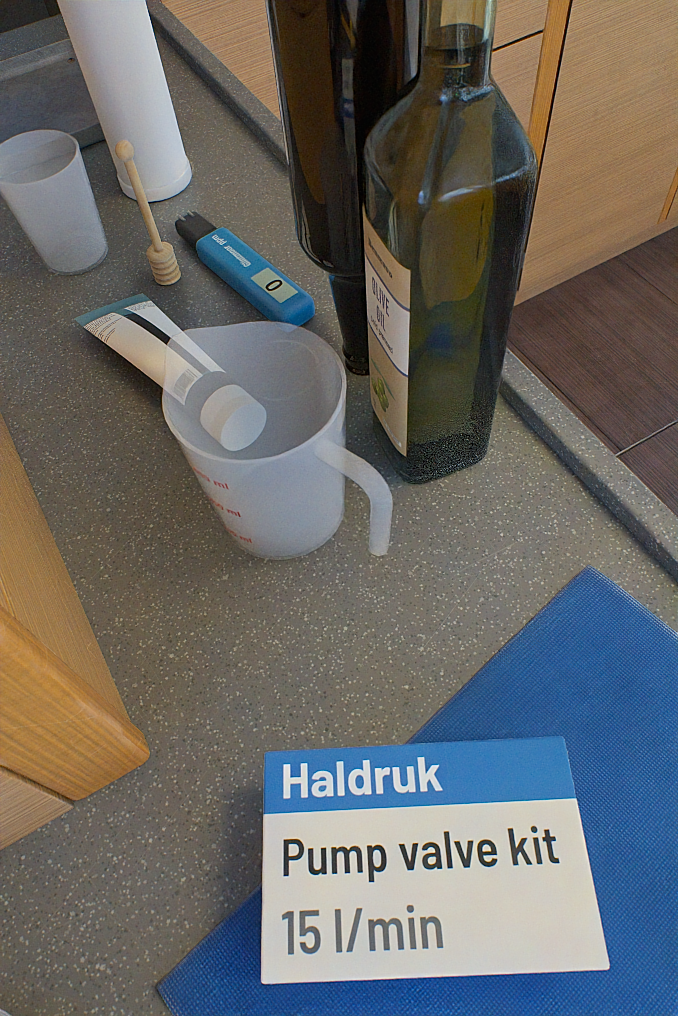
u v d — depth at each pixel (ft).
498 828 0.971
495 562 1.369
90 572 1.418
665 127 5.063
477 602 1.329
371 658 1.287
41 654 0.844
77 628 1.215
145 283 1.848
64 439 1.599
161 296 1.819
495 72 3.987
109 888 1.123
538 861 0.947
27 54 2.393
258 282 1.722
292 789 1.014
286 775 1.025
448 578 1.359
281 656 1.301
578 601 1.306
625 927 1.042
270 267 1.751
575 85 4.353
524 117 4.333
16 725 0.893
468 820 0.978
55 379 1.695
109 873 1.134
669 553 1.307
